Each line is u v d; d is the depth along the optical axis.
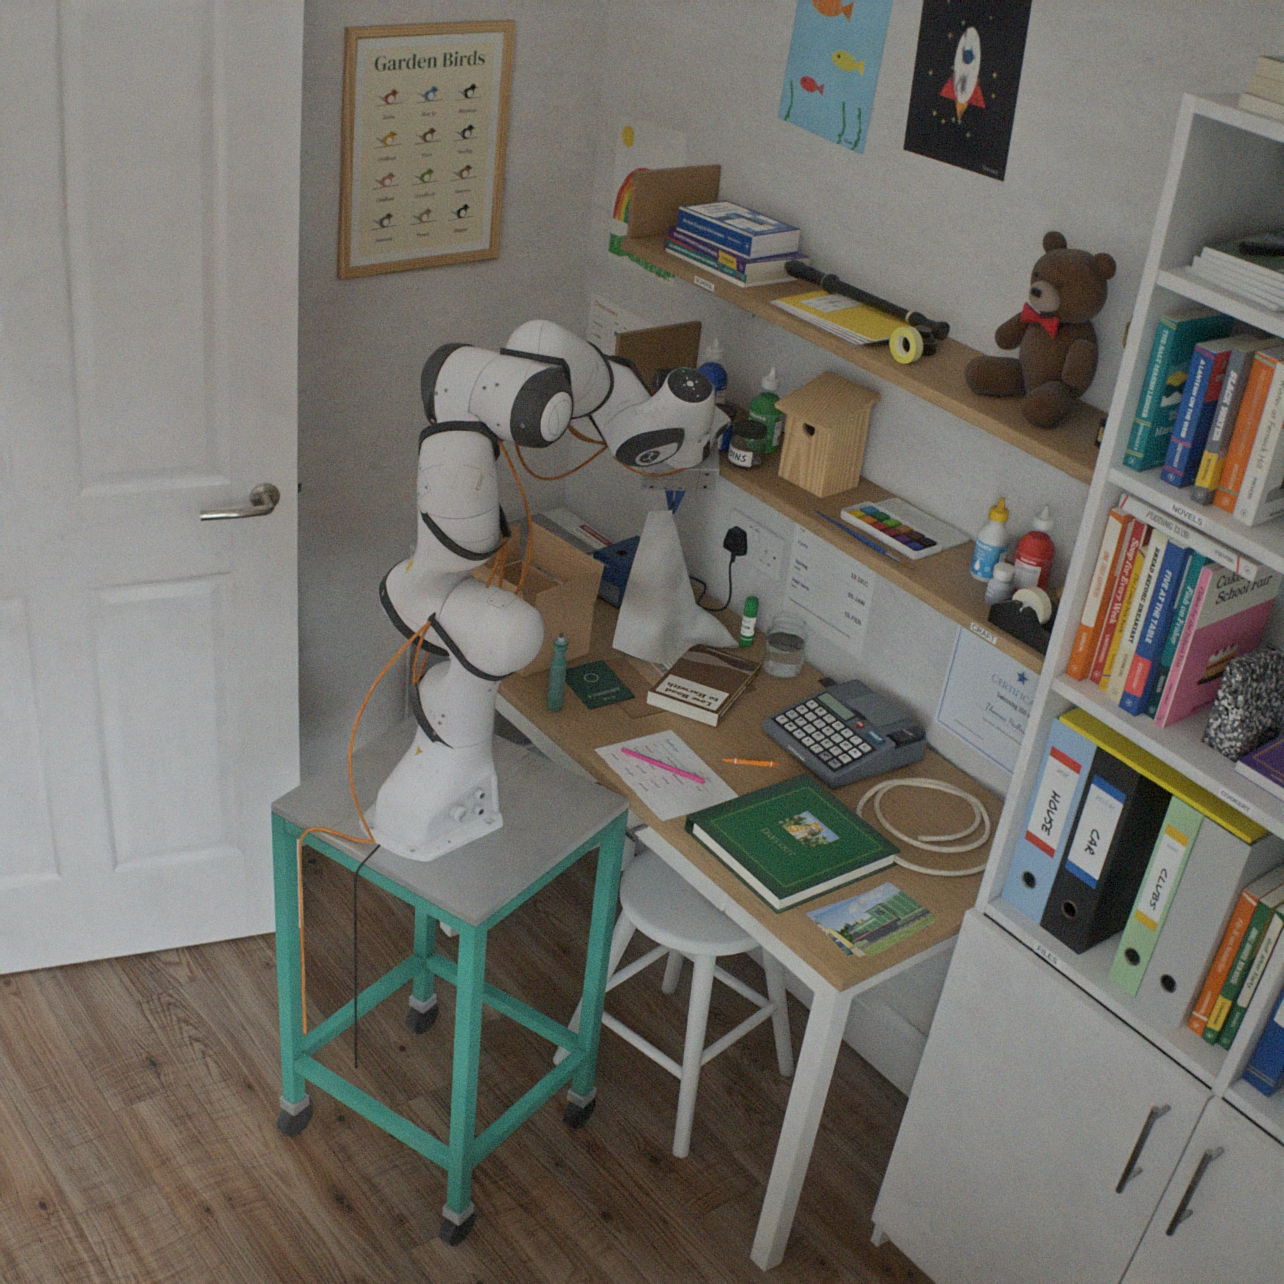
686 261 2.655
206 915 3.139
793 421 2.603
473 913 2.225
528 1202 2.708
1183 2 1.955
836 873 2.352
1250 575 1.801
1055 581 2.414
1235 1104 1.962
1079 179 2.176
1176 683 1.934
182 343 2.505
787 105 2.604
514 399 2.051
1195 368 1.793
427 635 2.246
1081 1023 2.132
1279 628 2.073
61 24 2.176
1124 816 2.044
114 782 2.906
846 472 2.618
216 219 2.423
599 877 2.556
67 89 2.231
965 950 2.290
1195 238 1.774
